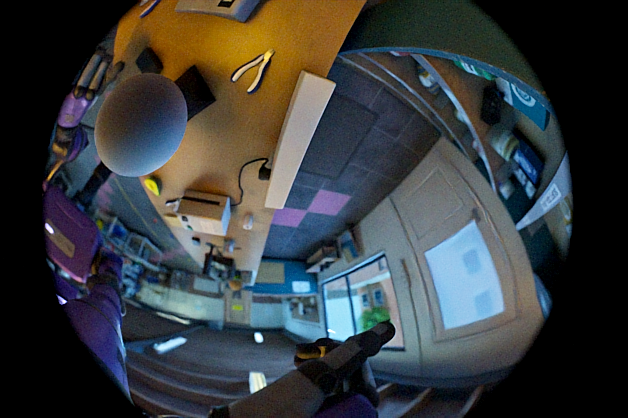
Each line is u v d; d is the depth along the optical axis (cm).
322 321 317.5
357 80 93.1
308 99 21.7
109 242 150.9
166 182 46.2
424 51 11.9
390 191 208.6
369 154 155.2
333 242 337.9
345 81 94.4
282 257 396.8
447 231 119.0
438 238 128.2
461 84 15.6
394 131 131.2
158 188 44.1
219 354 218.9
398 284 164.7
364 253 245.1
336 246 324.1
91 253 18.1
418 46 11.9
